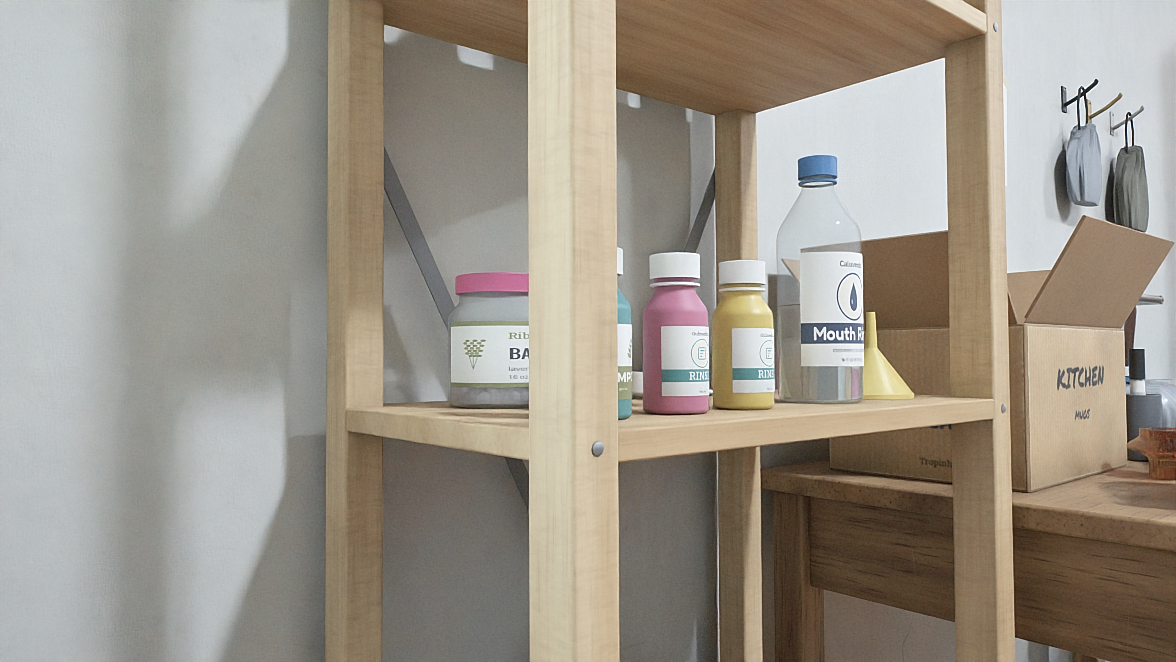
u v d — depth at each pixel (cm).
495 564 78.3
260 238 65.0
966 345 72.7
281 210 66.1
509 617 79.1
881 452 93.2
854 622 116.6
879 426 59.1
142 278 59.5
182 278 61.3
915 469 90.1
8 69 54.7
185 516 60.9
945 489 83.8
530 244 43.9
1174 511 71.5
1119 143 191.7
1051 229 165.0
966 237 72.9
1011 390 82.6
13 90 54.9
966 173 73.0
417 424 53.7
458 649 75.4
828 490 91.7
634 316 90.8
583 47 42.0
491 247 78.9
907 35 72.3
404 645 72.0
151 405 59.7
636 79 83.4
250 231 64.5
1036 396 82.8
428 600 73.6
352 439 62.7
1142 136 202.4
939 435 88.1
